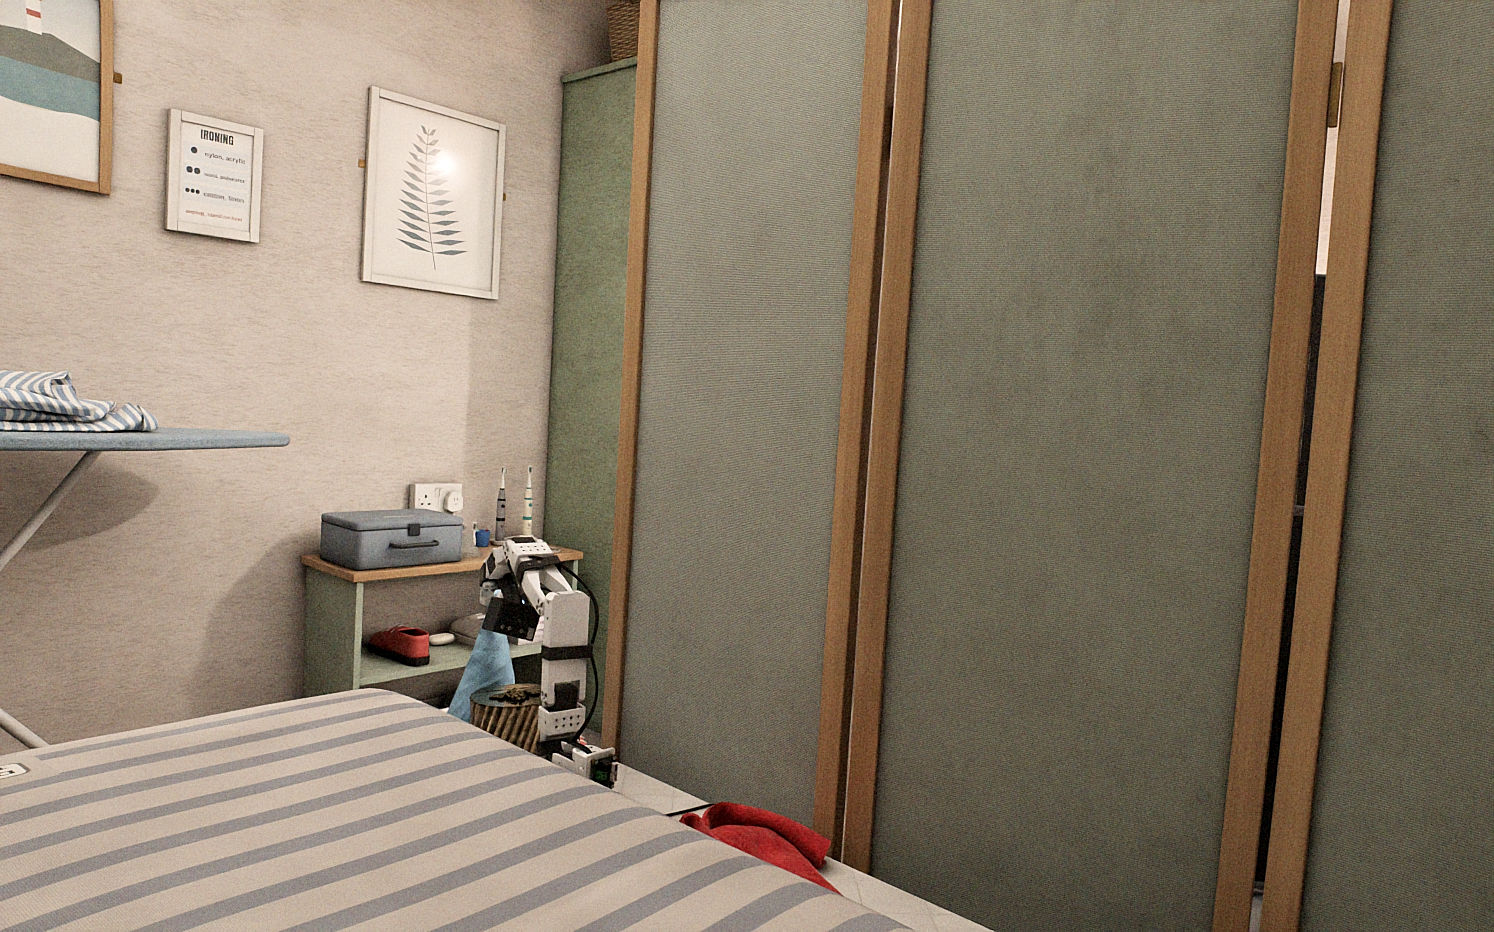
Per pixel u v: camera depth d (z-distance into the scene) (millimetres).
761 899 856
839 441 1194
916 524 1152
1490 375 866
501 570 1387
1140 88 1028
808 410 1238
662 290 1417
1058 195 1069
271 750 1118
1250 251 985
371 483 2760
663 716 1418
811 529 1236
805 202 1240
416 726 1226
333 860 875
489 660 1460
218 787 1008
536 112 3057
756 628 1298
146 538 2346
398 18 2700
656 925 805
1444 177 888
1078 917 1078
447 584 2965
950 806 1142
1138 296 1034
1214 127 997
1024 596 1096
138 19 2243
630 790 1297
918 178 1135
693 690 1377
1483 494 870
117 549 2301
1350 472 940
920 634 1153
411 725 1228
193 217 2350
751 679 1304
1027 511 1092
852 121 1192
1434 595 894
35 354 2152
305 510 2628
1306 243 953
